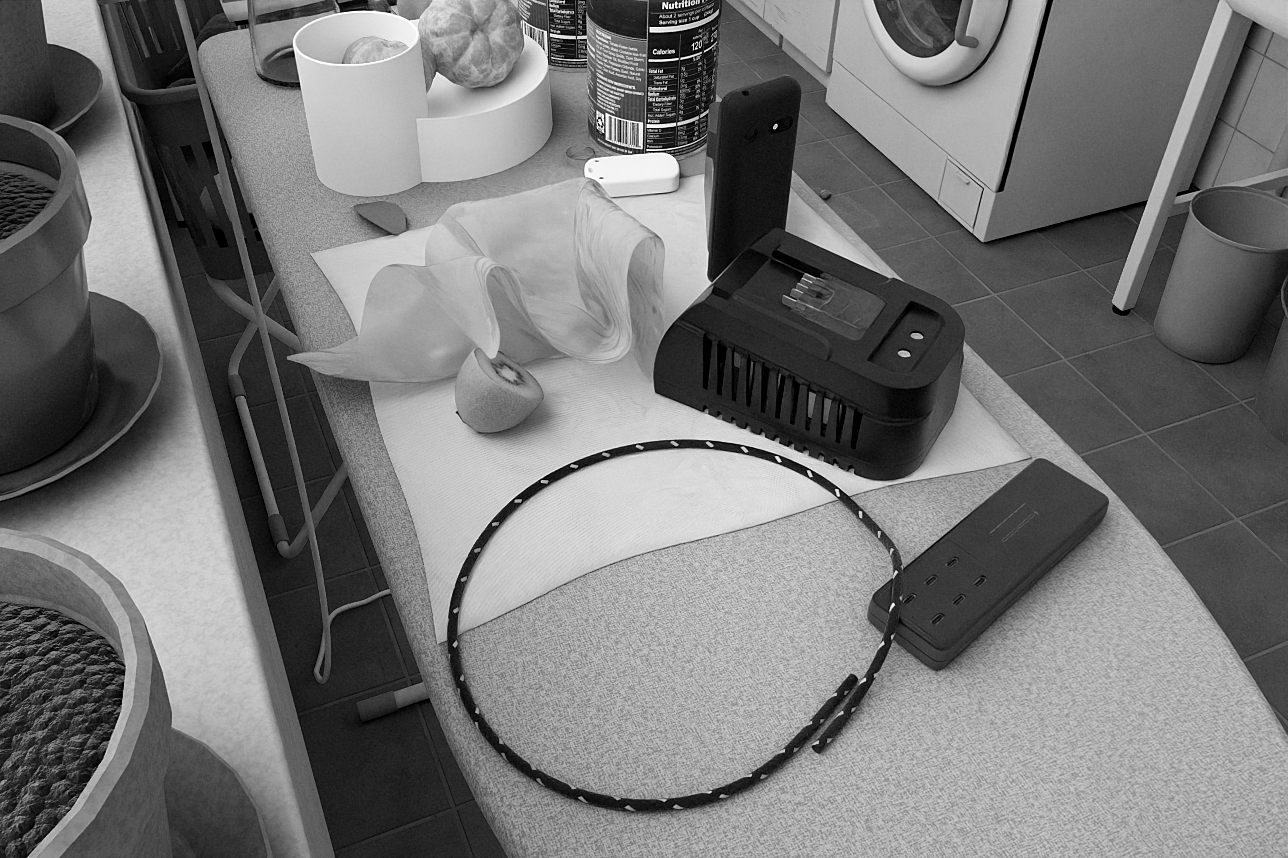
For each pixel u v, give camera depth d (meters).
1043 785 0.458
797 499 0.566
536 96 0.776
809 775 0.460
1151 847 0.440
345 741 1.497
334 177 0.751
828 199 2.439
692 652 0.501
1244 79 2.316
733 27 3.023
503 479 0.573
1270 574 1.723
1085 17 2.037
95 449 0.402
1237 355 2.065
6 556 0.259
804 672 0.495
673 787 0.455
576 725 0.474
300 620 1.634
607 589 0.525
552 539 0.545
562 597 0.522
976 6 2.062
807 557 0.541
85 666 0.253
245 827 0.302
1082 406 1.985
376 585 1.682
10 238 0.348
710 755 0.466
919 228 2.366
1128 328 2.141
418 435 0.594
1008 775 0.461
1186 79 2.239
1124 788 0.458
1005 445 0.596
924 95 2.348
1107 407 1.984
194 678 0.351
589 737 0.471
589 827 0.443
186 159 1.541
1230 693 0.491
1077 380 2.033
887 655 0.502
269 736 0.338
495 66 0.779
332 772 1.465
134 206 0.535
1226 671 0.499
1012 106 2.116
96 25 0.668
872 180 2.497
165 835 0.266
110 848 0.219
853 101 2.594
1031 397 1.999
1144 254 2.073
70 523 0.395
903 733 0.474
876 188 2.473
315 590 1.672
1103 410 1.978
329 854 1.198
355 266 0.698
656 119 0.769
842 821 0.446
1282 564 1.738
